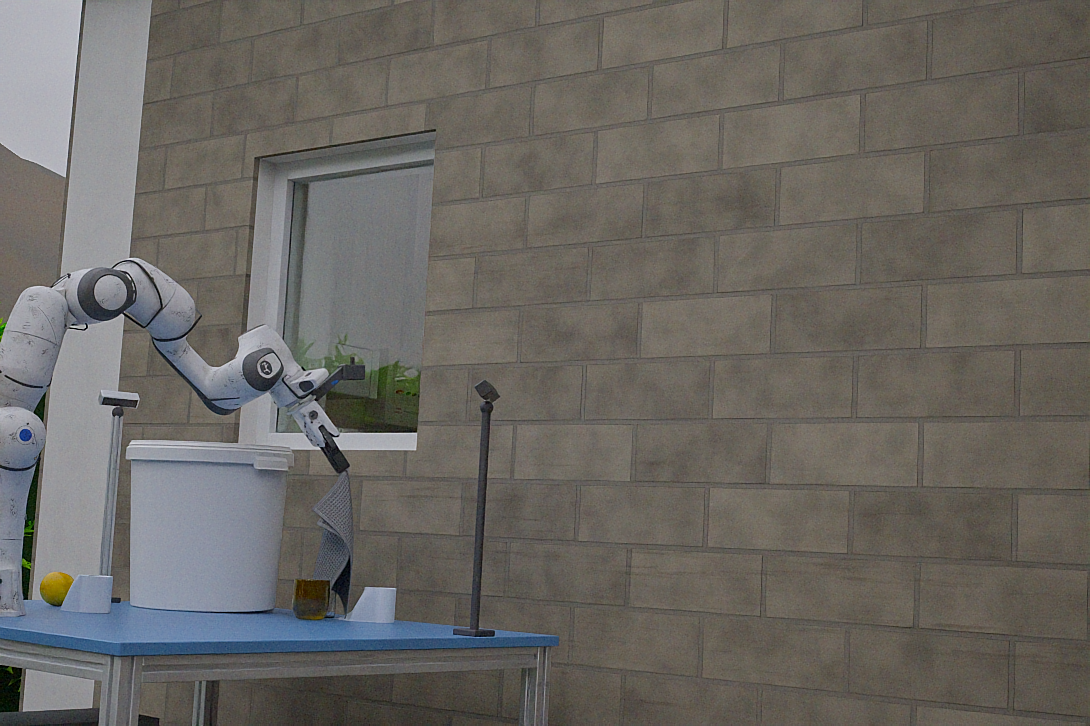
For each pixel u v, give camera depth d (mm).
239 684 4012
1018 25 2977
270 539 3479
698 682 3214
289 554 3962
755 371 3226
